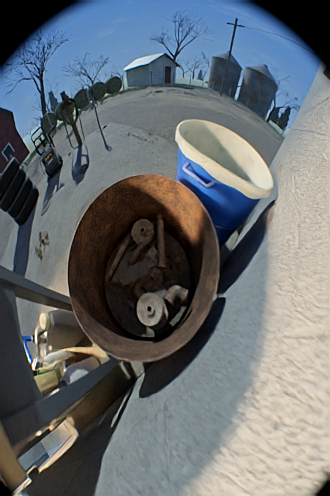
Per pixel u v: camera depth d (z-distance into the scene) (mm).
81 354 521
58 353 437
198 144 522
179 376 290
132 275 501
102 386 677
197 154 297
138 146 1317
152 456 95
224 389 126
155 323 444
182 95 3033
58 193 1151
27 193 903
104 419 418
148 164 1189
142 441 141
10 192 551
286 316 96
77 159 1355
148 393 358
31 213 1114
